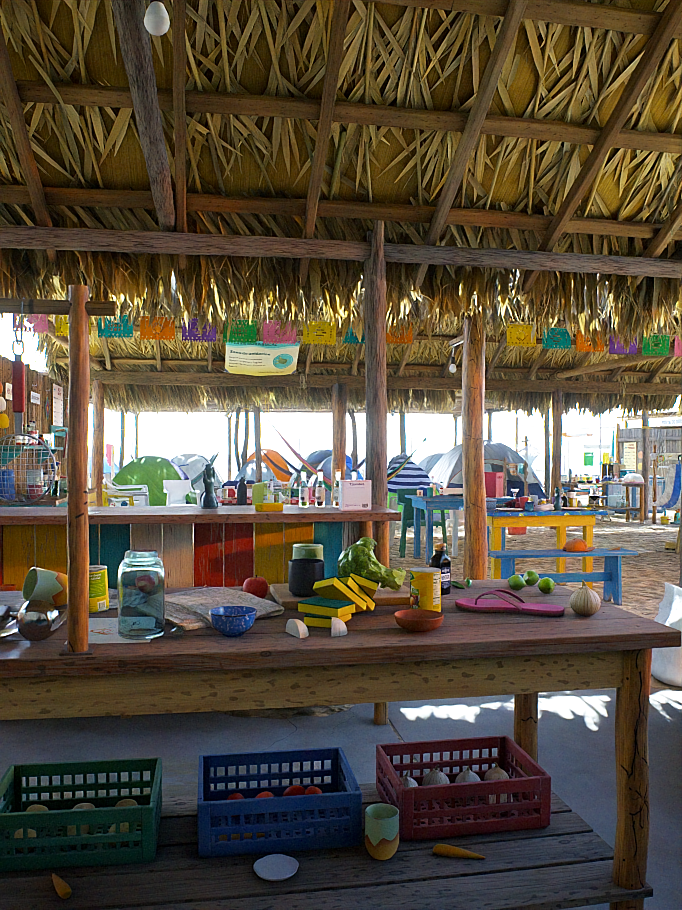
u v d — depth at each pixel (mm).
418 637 1556
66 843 1699
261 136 3607
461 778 2062
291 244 3973
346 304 4578
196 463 17901
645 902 2010
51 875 1675
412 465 14688
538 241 4351
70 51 3157
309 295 4437
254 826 1774
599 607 1748
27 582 1840
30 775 1958
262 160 3757
